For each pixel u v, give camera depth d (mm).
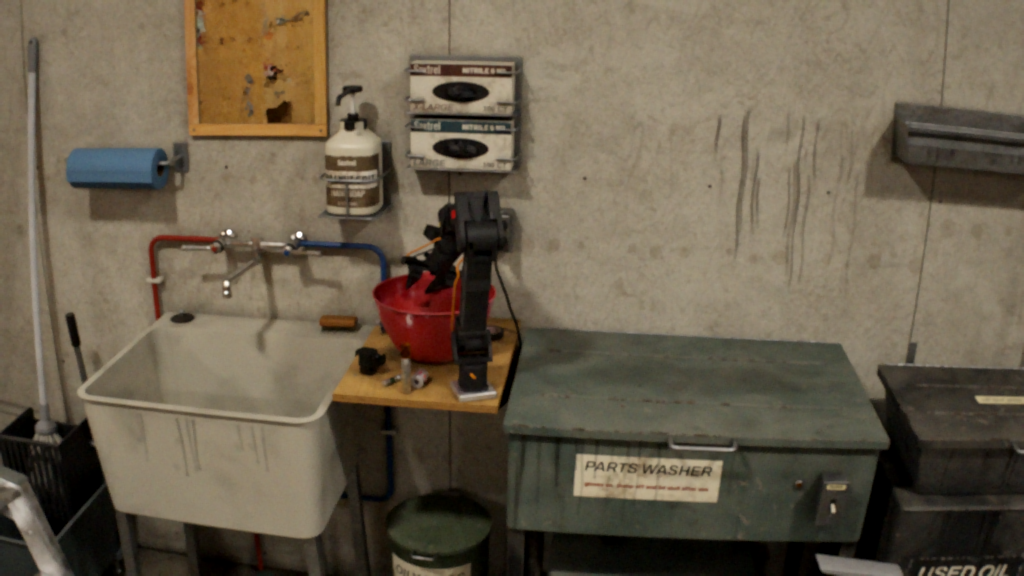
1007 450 1809
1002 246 2219
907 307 2310
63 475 2485
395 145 2358
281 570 2855
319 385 2463
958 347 2324
